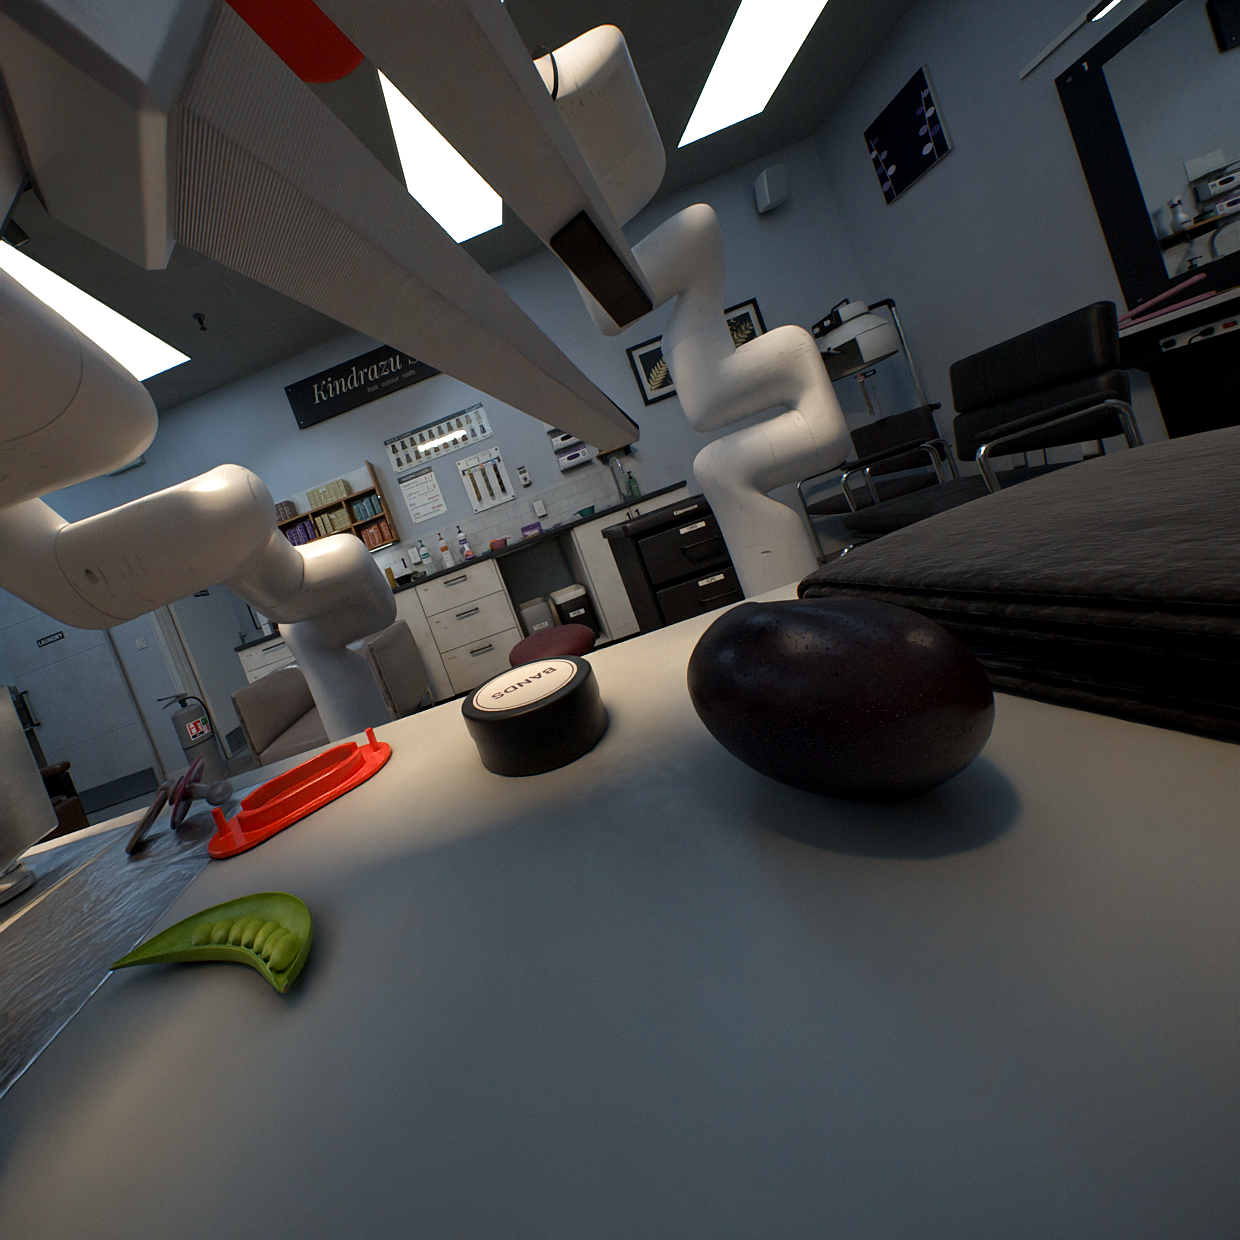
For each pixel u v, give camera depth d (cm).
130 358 261.3
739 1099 6.0
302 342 306.7
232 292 241.9
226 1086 8.9
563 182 8.1
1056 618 10.3
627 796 13.2
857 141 264.6
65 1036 11.9
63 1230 7.4
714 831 10.7
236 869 17.6
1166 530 10.3
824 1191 5.0
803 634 9.1
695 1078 6.4
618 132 42.4
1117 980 5.8
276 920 13.2
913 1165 5.0
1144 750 8.8
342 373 313.7
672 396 303.1
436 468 316.0
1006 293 223.7
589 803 13.5
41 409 19.6
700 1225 5.1
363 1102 7.7
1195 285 168.2
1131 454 16.6
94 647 333.5
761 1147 5.5
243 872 17.1
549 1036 7.6
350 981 10.3
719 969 7.7
